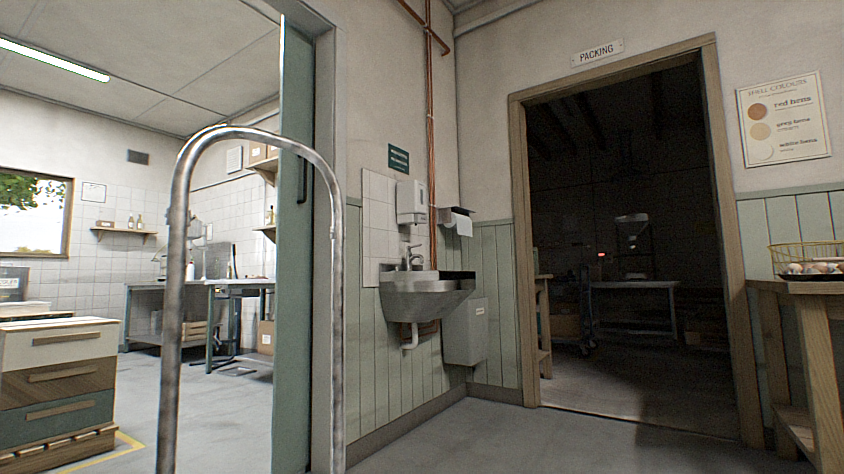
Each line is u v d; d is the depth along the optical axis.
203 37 3.175
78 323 1.836
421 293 1.750
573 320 3.963
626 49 2.210
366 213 1.857
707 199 5.048
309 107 1.801
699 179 5.116
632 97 4.406
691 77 3.983
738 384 1.805
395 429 1.920
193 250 4.984
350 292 1.731
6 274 3.534
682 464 1.614
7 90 3.907
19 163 3.938
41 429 1.690
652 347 4.198
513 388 2.421
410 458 1.716
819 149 1.713
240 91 4.086
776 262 1.593
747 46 1.894
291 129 1.701
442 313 1.956
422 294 1.749
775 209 1.783
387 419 1.878
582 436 1.914
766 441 1.732
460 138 2.803
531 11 2.567
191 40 3.211
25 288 3.679
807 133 1.740
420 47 2.459
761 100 1.842
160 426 0.658
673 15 2.089
